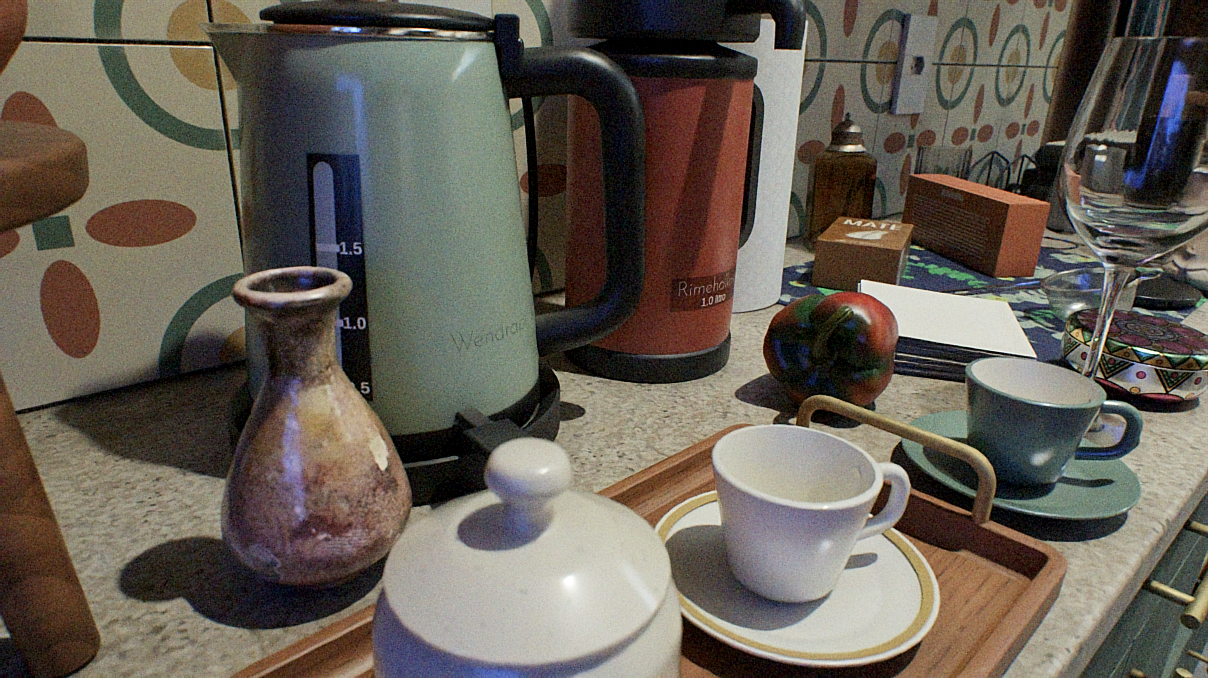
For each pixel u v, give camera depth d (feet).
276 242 1.144
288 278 0.959
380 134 1.081
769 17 2.582
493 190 1.207
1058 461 1.240
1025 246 2.553
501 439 1.139
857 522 0.900
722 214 1.605
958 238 2.759
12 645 0.909
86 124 1.394
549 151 2.117
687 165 1.524
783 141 2.034
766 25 1.886
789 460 1.054
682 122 1.492
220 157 1.560
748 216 1.935
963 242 2.731
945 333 1.782
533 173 1.677
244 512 0.919
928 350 1.752
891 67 3.194
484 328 1.229
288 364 0.909
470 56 1.135
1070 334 1.726
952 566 1.079
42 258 1.405
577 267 1.685
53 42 1.334
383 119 1.077
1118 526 1.215
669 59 1.444
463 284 1.187
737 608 0.954
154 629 0.940
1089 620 1.009
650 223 1.560
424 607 0.620
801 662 0.839
